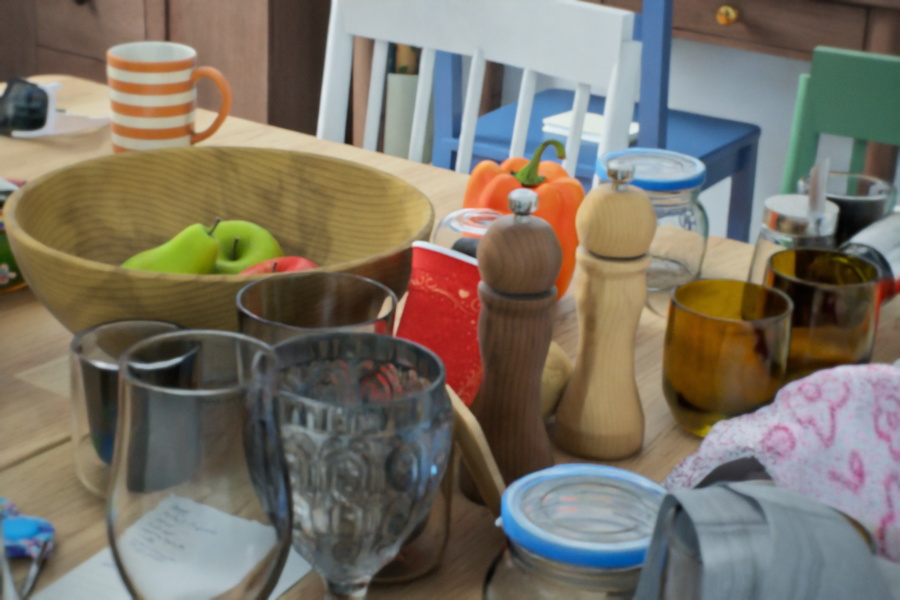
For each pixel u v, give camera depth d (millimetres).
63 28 3760
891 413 898
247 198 1245
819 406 911
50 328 1199
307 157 1235
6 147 1612
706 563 593
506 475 968
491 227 940
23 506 954
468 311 1009
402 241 1166
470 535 945
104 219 1202
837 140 3201
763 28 2705
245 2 3439
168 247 1119
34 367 1134
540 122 2938
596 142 2834
